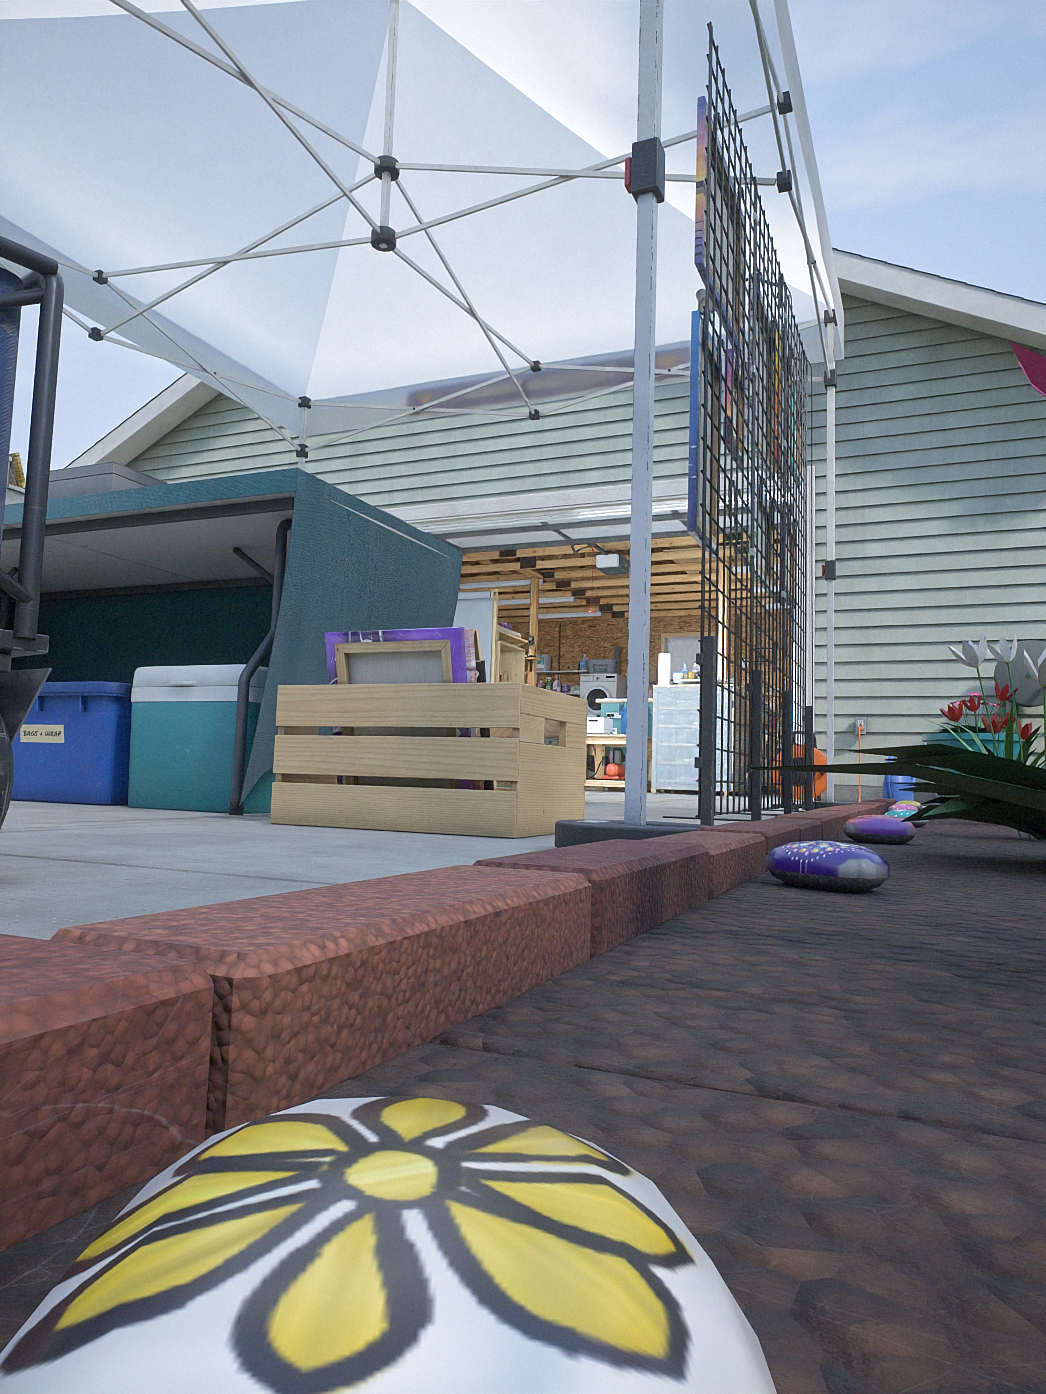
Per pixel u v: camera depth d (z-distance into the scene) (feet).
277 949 0.623
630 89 9.813
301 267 13.830
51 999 0.463
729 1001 0.933
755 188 8.848
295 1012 0.621
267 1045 0.595
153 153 11.218
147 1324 0.200
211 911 0.768
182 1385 0.182
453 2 10.366
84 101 10.394
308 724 5.637
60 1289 0.238
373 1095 0.629
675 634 48.299
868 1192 0.502
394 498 24.877
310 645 6.898
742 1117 0.609
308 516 6.620
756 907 1.655
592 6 8.833
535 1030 0.803
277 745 5.714
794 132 9.587
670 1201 0.484
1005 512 18.924
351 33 11.181
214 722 6.995
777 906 1.678
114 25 9.917
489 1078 0.672
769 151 9.958
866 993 0.989
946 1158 0.552
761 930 1.395
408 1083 0.655
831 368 12.976
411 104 11.960
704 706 6.580
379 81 11.864
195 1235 0.236
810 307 13.160
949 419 19.503
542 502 22.986
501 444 23.727
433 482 24.427
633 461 4.386
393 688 5.420
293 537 6.485
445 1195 0.252
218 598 9.886
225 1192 0.260
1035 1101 0.659
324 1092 0.635
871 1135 0.585
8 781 2.461
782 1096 0.661
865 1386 0.339
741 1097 0.648
